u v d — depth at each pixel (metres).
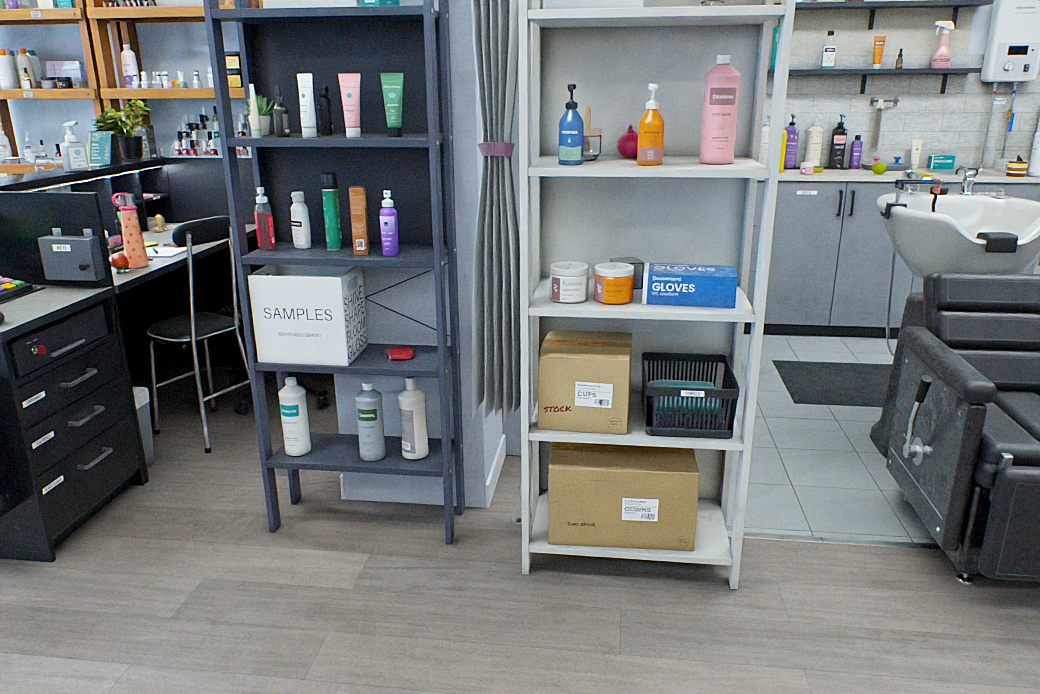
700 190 2.218
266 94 2.302
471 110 2.250
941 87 4.252
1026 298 2.426
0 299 2.421
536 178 2.210
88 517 2.612
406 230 2.381
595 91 2.168
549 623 2.100
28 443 2.265
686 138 2.178
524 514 2.237
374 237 2.401
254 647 2.018
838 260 4.219
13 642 2.043
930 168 4.343
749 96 2.123
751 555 2.393
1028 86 4.202
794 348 4.224
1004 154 4.324
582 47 2.136
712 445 2.098
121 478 2.704
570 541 2.268
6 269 2.640
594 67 2.149
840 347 4.236
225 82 2.112
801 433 3.213
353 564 2.362
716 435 2.110
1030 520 2.023
